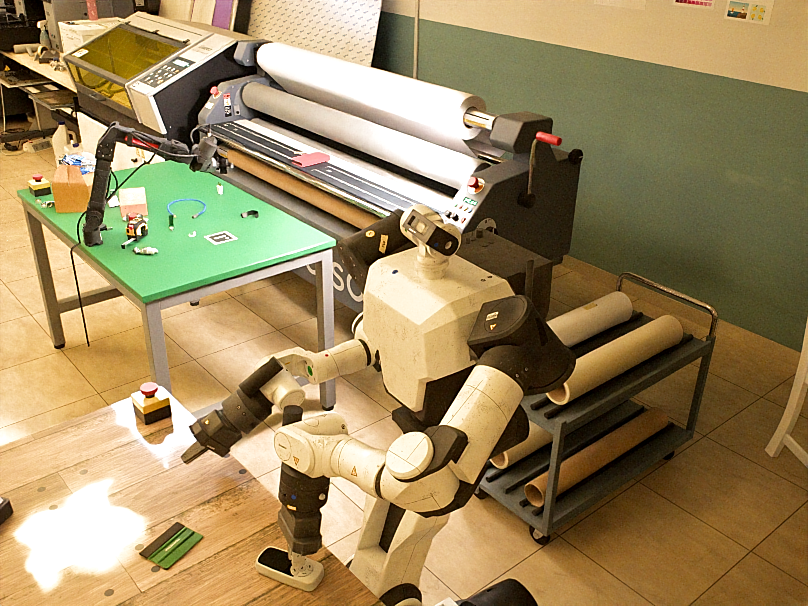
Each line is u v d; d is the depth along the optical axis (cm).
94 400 339.1
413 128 327.1
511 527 276.0
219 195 341.5
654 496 291.4
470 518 279.6
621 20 392.8
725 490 294.9
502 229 286.7
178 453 179.7
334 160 351.9
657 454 289.0
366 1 513.9
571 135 436.8
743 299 384.6
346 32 531.6
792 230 356.3
